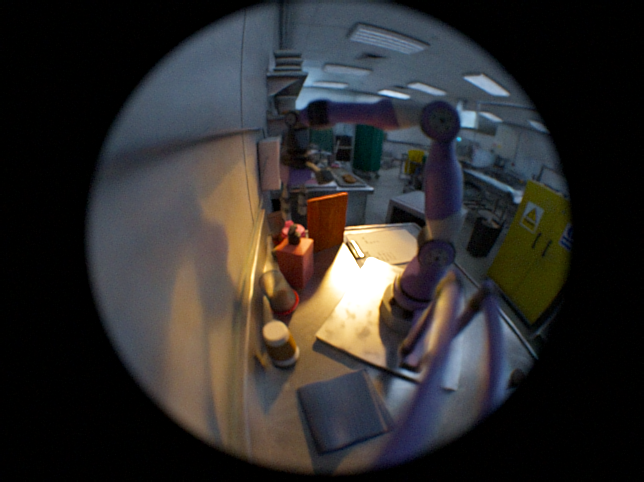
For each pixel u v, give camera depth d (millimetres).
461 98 4352
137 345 73
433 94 4928
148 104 87
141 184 99
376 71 3771
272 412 252
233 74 291
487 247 2045
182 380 107
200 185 210
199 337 163
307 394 279
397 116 240
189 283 167
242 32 274
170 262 137
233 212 363
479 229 2017
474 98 3853
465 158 4812
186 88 138
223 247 290
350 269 619
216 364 182
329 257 669
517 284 1290
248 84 443
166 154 129
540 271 1044
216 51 182
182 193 165
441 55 2051
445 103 202
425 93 5073
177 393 92
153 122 100
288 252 481
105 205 64
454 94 4188
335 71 3882
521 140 4648
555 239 896
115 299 65
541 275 1030
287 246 493
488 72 1948
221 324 232
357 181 1514
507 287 1414
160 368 87
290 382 311
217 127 255
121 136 68
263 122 864
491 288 143
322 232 659
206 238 225
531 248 1152
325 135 4360
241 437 140
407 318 384
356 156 4926
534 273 1109
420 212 1171
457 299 131
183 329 137
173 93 117
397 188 4482
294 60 849
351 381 314
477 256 2125
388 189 4351
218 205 277
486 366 77
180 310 140
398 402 272
